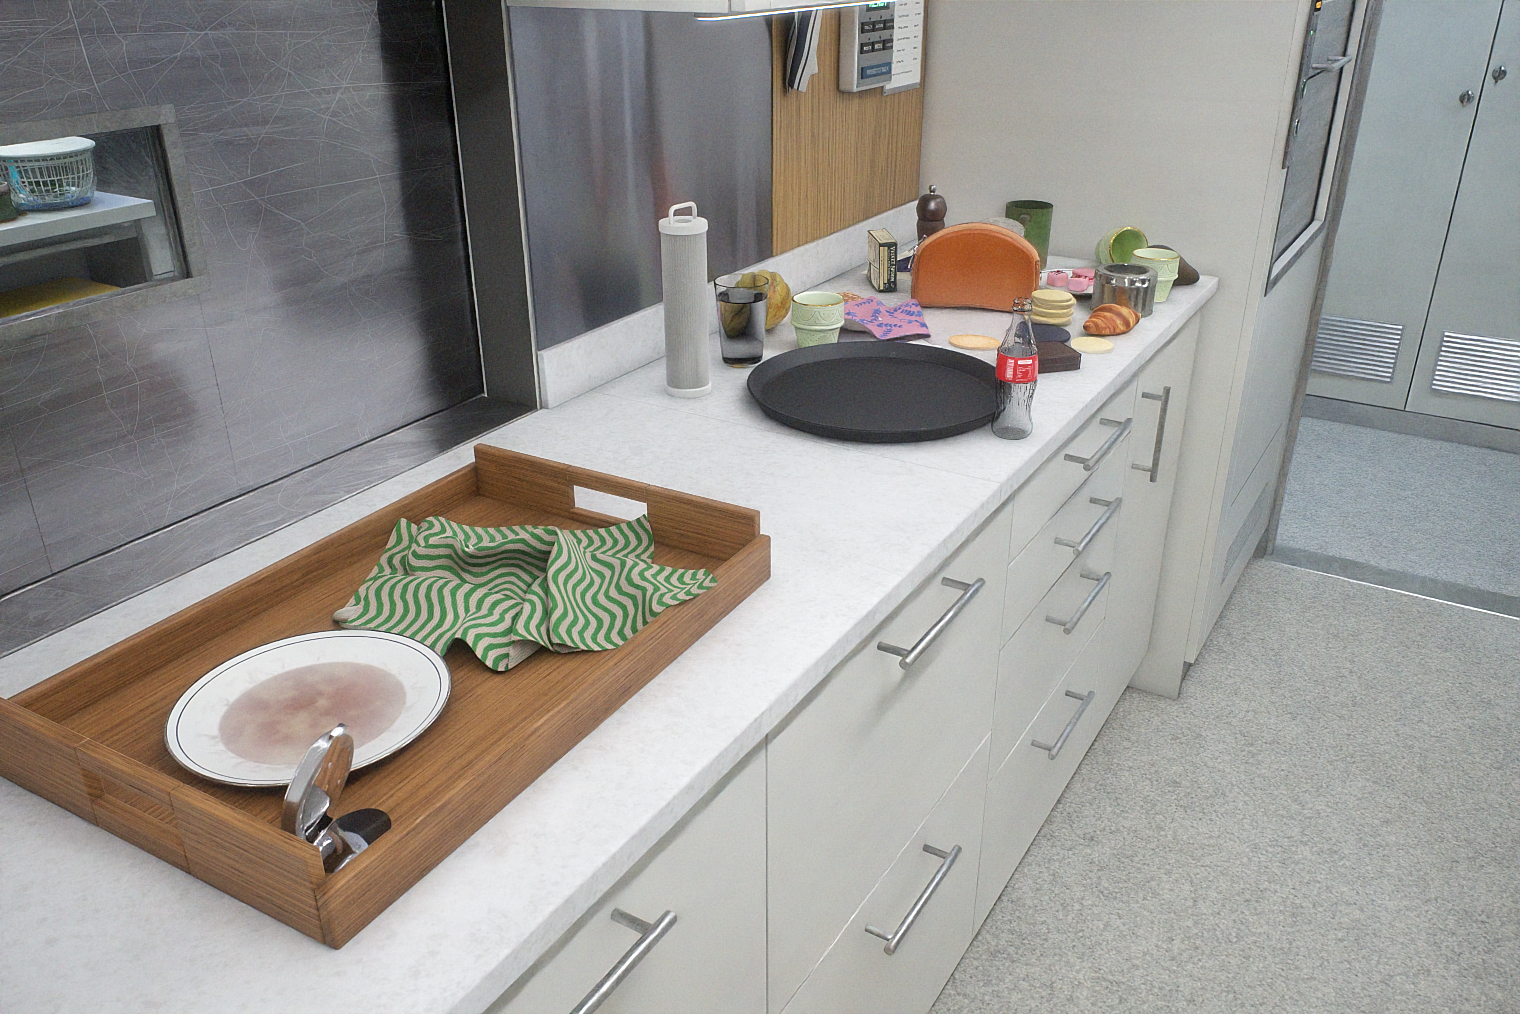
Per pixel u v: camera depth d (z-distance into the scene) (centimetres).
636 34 161.3
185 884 81.7
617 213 166.4
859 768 127.5
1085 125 226.1
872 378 171.9
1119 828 224.0
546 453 148.8
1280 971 193.2
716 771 95.2
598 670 96.5
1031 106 230.0
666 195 175.1
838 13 204.5
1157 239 226.9
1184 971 193.2
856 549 125.6
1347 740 248.0
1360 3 255.3
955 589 141.1
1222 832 222.9
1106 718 236.7
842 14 204.3
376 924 78.4
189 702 96.1
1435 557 319.9
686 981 103.6
